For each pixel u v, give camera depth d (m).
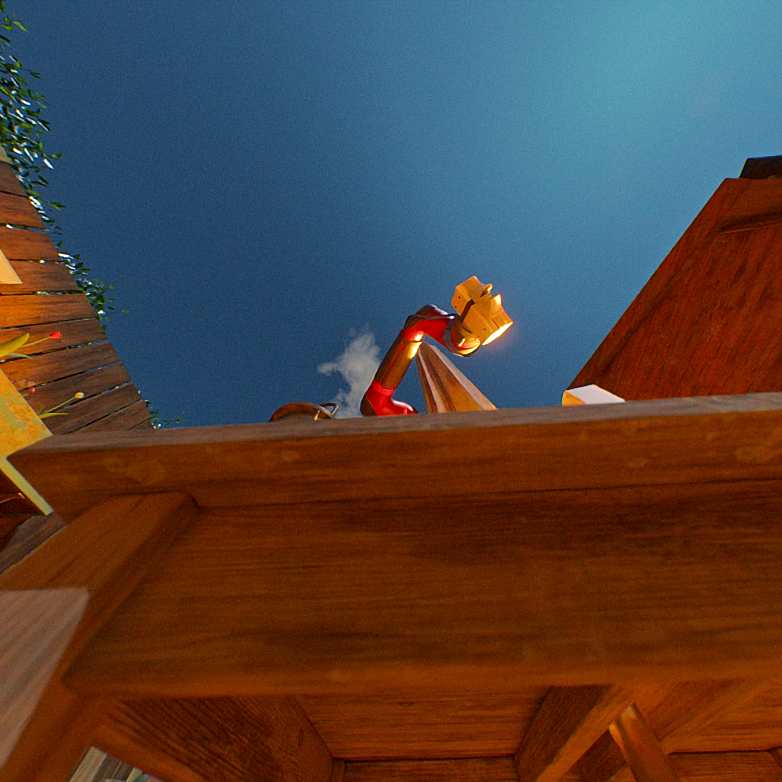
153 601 0.110
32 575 0.108
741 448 0.140
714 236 1.293
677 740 0.259
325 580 0.113
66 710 0.091
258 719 0.225
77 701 0.094
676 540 0.119
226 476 0.148
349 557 0.122
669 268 1.374
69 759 0.090
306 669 0.088
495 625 0.095
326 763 0.378
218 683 0.090
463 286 0.490
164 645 0.096
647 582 0.104
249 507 0.155
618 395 1.906
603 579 0.106
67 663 0.092
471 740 0.381
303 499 0.156
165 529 0.133
